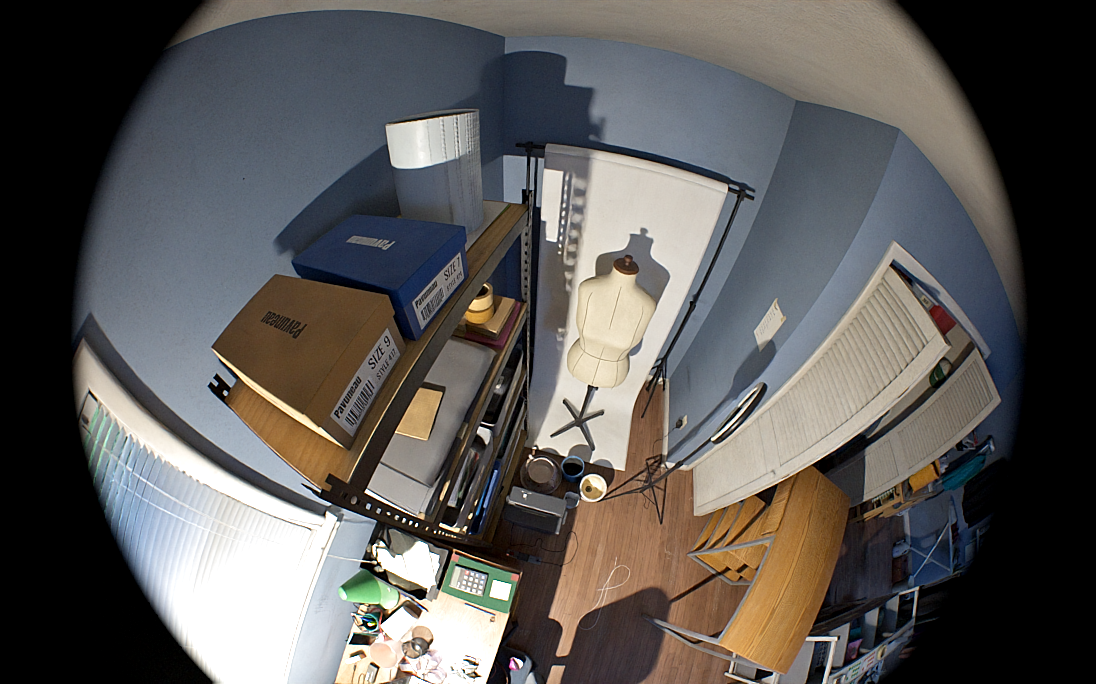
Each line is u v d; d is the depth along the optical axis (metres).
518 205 0.861
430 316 0.494
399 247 0.459
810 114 0.699
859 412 0.656
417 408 0.732
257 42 0.145
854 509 1.522
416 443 0.672
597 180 1.285
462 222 0.678
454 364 0.848
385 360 0.400
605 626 1.243
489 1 0.448
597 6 0.470
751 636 0.546
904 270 0.533
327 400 0.278
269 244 0.412
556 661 1.063
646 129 1.201
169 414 0.194
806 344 0.925
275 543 0.433
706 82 0.921
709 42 0.550
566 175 1.305
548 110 1.248
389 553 0.878
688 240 1.367
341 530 0.739
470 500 0.951
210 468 0.274
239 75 0.160
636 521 1.760
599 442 2.170
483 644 0.727
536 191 1.619
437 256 0.456
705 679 0.837
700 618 1.210
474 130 0.553
